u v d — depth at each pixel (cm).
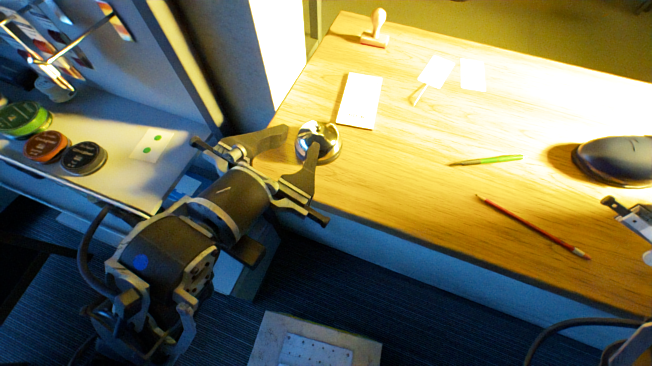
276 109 50.5
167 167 53.4
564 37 227.0
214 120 52.7
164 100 56.1
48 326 116.5
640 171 41.1
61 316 118.5
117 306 16.6
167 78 48.5
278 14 40.3
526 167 45.4
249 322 119.2
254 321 119.4
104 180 51.6
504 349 116.6
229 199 23.0
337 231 102.2
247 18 35.2
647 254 26.8
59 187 81.1
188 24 39.8
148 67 47.7
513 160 45.4
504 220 40.7
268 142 32.4
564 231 40.0
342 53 58.6
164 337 21.9
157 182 51.7
